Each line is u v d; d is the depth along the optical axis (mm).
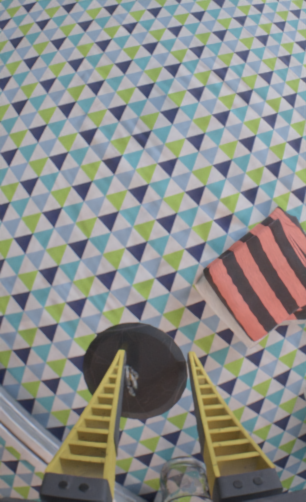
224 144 483
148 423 298
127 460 264
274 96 536
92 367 172
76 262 372
